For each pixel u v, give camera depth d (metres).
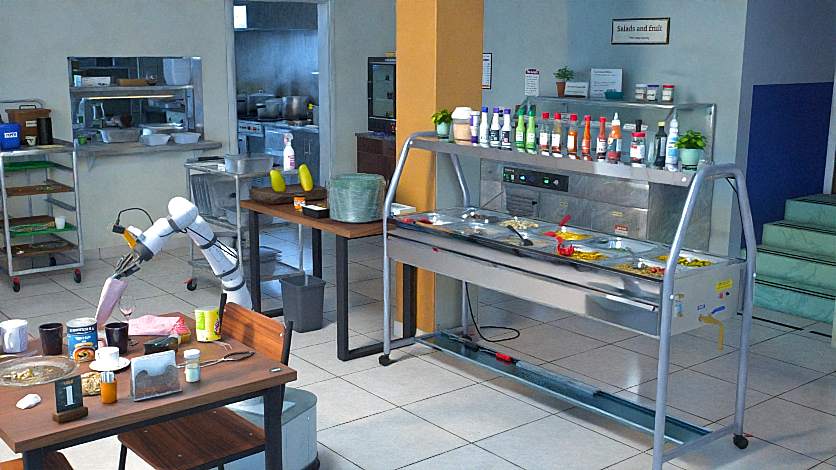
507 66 7.924
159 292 6.433
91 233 7.348
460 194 5.194
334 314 5.931
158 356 2.528
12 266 7.001
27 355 2.848
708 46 6.382
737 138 6.304
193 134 7.582
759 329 5.678
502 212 4.935
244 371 2.726
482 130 4.511
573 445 4.004
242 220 5.929
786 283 6.194
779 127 6.616
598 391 4.328
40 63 6.902
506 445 3.999
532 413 4.350
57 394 2.351
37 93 6.922
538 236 4.342
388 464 3.810
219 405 2.635
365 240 8.198
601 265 3.757
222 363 2.793
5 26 6.711
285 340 2.919
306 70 10.413
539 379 4.499
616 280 3.653
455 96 5.059
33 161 6.934
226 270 3.228
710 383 4.758
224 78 7.855
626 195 6.168
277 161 9.644
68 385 2.369
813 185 7.052
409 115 5.162
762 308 6.137
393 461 3.838
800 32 6.587
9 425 2.334
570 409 4.401
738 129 6.294
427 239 4.561
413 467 3.784
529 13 7.650
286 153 6.015
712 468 3.798
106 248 7.436
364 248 7.873
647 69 6.800
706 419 4.297
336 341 5.389
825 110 6.983
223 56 7.817
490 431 4.143
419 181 5.163
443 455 3.897
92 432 2.356
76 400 2.390
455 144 4.551
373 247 7.914
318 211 5.127
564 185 6.586
